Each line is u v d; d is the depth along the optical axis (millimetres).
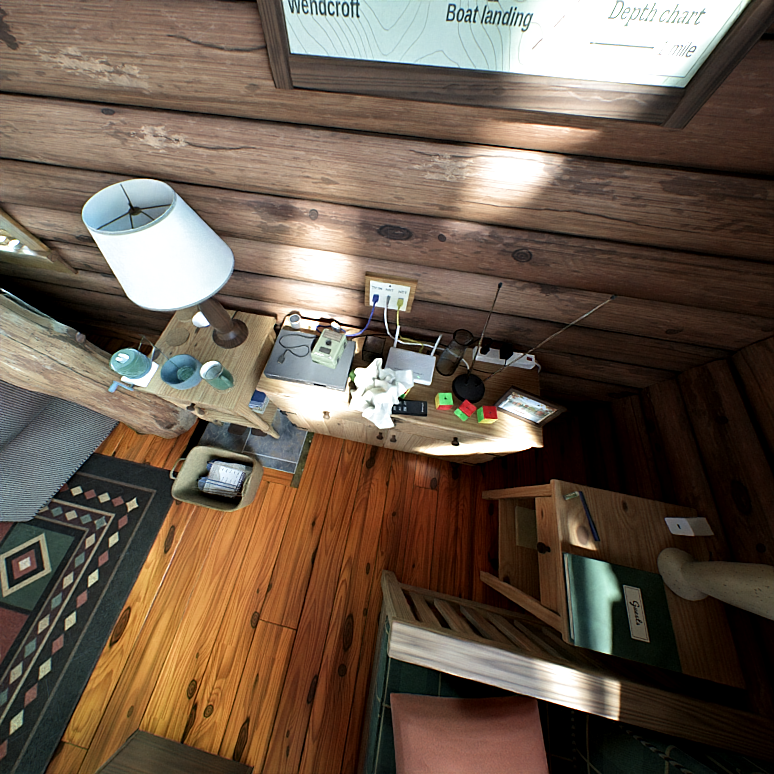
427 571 1249
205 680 1090
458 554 1278
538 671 635
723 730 595
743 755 581
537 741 648
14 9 490
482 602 1201
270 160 617
